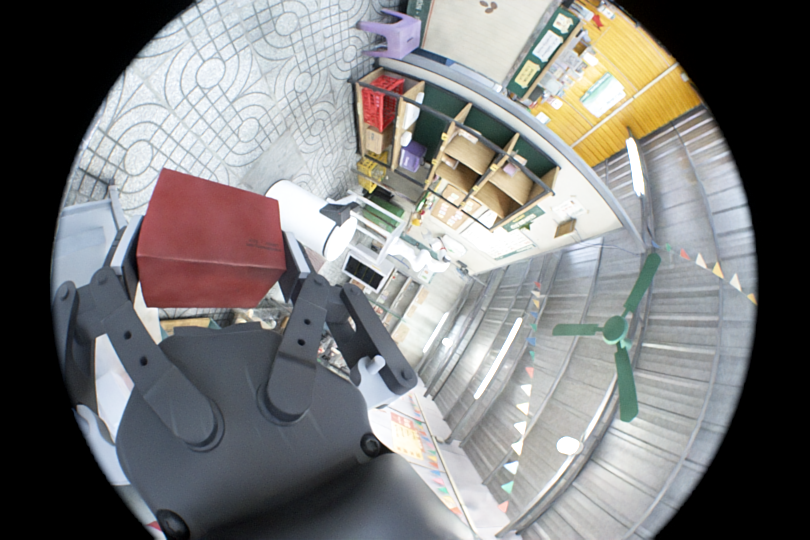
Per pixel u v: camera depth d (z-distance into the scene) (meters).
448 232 3.192
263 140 0.797
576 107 1.736
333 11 0.383
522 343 2.578
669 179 0.855
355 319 0.095
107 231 0.156
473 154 1.309
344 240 1.283
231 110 0.493
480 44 0.673
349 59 0.795
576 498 0.672
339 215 1.080
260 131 0.734
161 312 0.631
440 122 1.340
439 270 2.299
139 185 0.284
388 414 2.368
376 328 0.095
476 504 1.159
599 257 1.828
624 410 0.581
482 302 4.043
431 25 0.646
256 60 0.385
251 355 0.050
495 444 1.854
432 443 2.117
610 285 1.579
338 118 1.216
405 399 3.190
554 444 1.248
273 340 0.059
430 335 5.823
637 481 0.346
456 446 2.277
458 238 3.180
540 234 1.908
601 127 1.697
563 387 1.580
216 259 0.065
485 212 2.169
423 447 1.936
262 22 0.227
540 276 2.545
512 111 0.944
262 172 0.954
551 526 0.621
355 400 0.062
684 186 0.638
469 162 1.298
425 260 2.175
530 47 0.523
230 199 0.079
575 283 2.151
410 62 0.909
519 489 1.177
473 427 2.329
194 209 0.060
